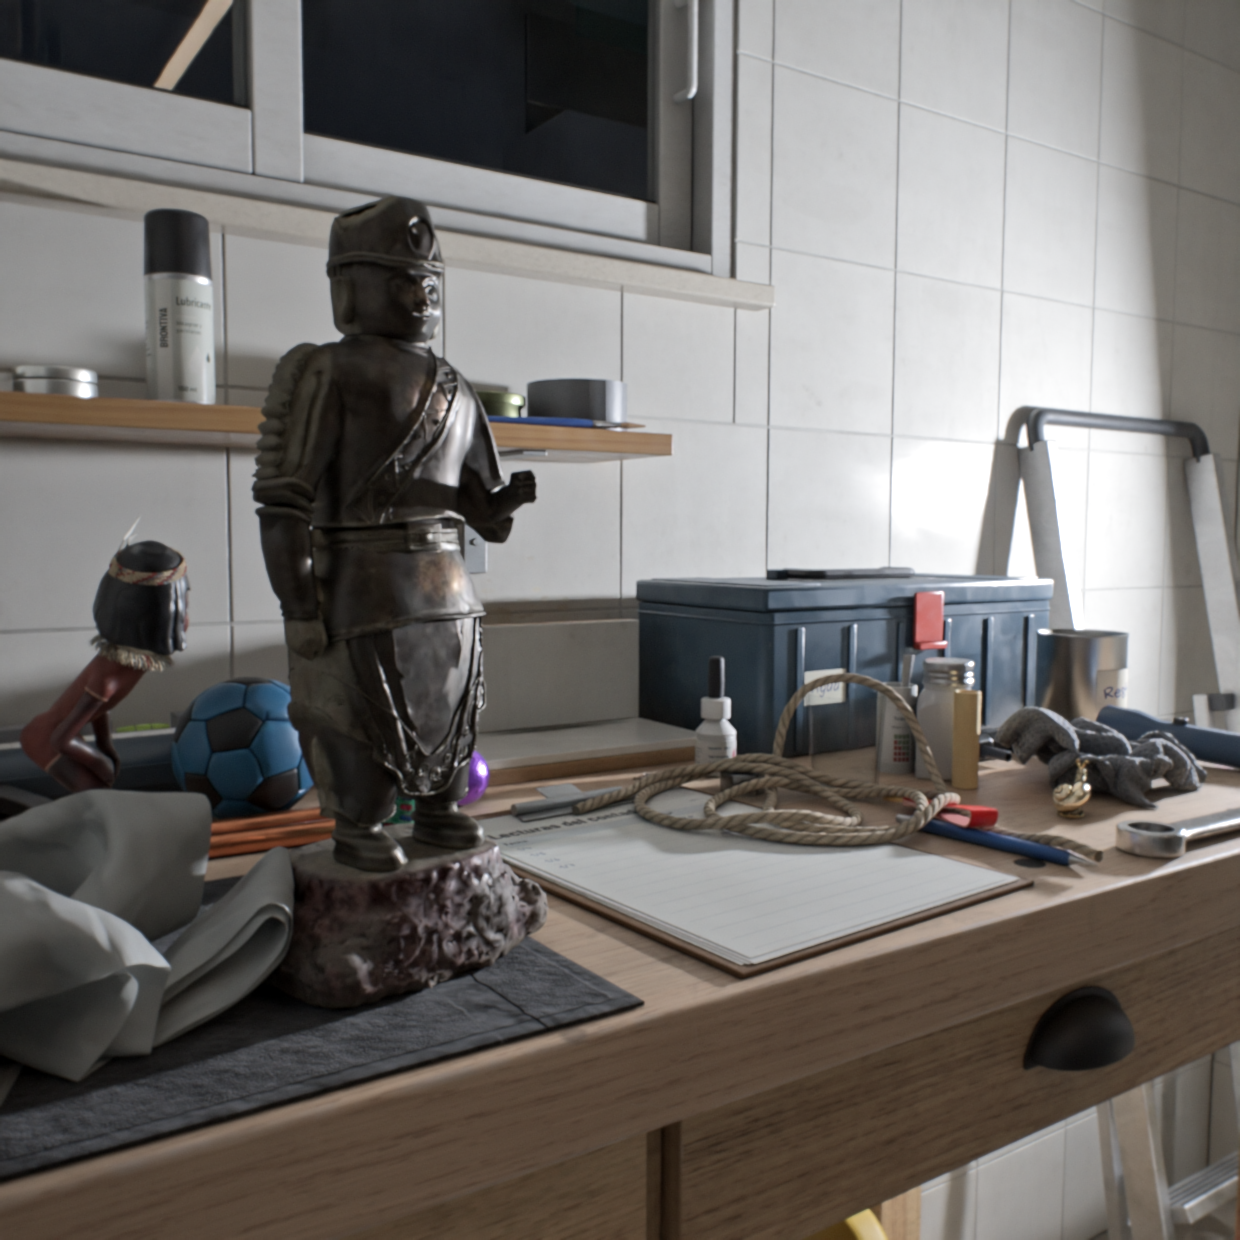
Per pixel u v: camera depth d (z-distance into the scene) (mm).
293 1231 387
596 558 1174
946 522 1465
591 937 558
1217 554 1713
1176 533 1757
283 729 750
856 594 1039
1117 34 1596
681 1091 478
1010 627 1163
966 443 1477
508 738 991
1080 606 1481
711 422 1246
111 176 903
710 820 732
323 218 960
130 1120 378
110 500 915
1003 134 1478
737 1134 572
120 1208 355
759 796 862
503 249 1054
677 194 1245
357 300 484
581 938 557
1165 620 1755
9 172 831
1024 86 1495
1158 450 1716
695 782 910
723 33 1225
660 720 1115
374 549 481
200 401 869
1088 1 1557
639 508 1199
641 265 1140
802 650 1004
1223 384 1803
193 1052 428
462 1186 422
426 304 489
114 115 905
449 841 518
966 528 1487
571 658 1064
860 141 1340
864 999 536
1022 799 855
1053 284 1554
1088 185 1582
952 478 1466
